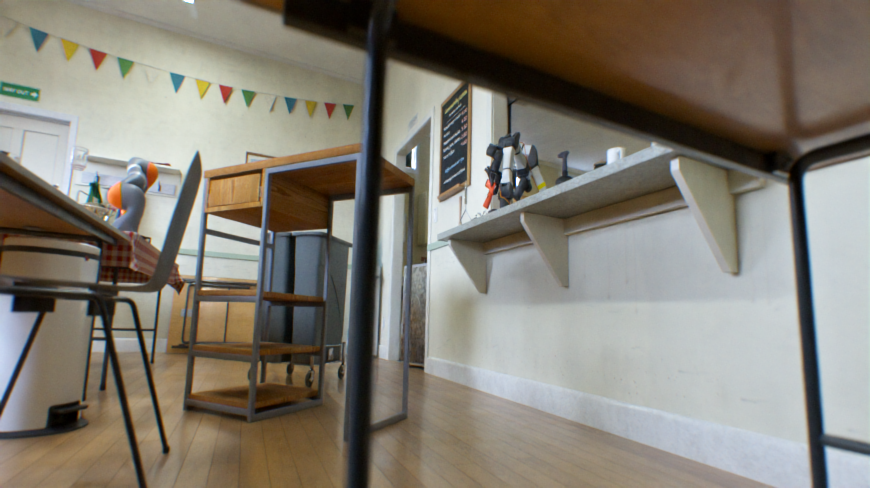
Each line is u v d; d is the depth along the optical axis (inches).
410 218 86.45
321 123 234.24
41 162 182.63
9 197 61.81
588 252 86.08
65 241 66.11
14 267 62.99
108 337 40.70
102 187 187.53
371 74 17.63
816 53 21.64
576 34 20.95
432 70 21.29
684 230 67.34
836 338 49.12
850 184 48.97
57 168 184.38
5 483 44.94
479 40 21.68
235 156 213.35
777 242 55.33
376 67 17.67
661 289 70.32
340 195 95.14
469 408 93.97
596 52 22.26
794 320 53.00
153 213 195.63
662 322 69.71
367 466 15.92
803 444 51.11
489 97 126.76
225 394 82.39
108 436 62.83
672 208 68.82
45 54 184.04
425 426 76.39
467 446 65.11
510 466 56.75
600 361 81.15
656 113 28.28
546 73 24.29
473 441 67.98
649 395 70.94
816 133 30.16
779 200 55.47
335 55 223.75
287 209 84.70
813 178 52.26
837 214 49.86
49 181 183.18
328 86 238.08
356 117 243.52
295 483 48.07
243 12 194.54
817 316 50.90
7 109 176.49
